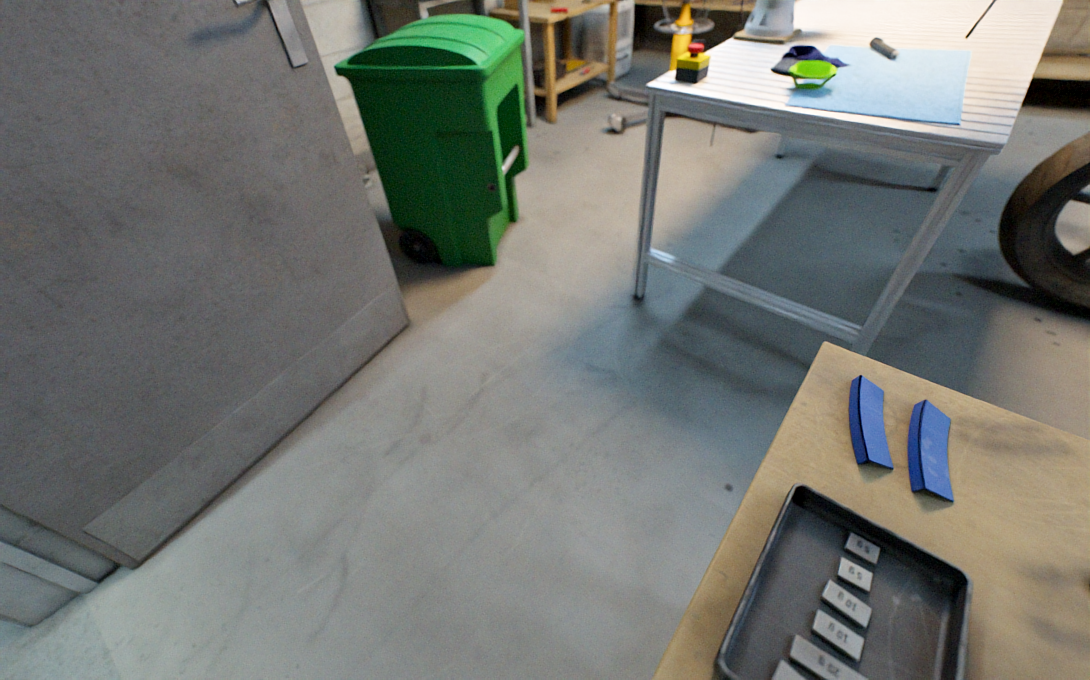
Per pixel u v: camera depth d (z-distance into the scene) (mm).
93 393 964
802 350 1554
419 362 1606
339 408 1480
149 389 1047
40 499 952
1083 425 1310
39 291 851
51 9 770
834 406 433
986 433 406
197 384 1132
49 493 961
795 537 347
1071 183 1412
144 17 857
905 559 332
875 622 307
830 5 1825
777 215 2160
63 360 908
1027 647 300
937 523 354
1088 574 328
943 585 321
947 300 1692
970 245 1918
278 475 1319
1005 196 2165
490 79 1508
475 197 1775
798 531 350
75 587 1102
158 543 1178
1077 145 1406
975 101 1055
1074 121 2664
